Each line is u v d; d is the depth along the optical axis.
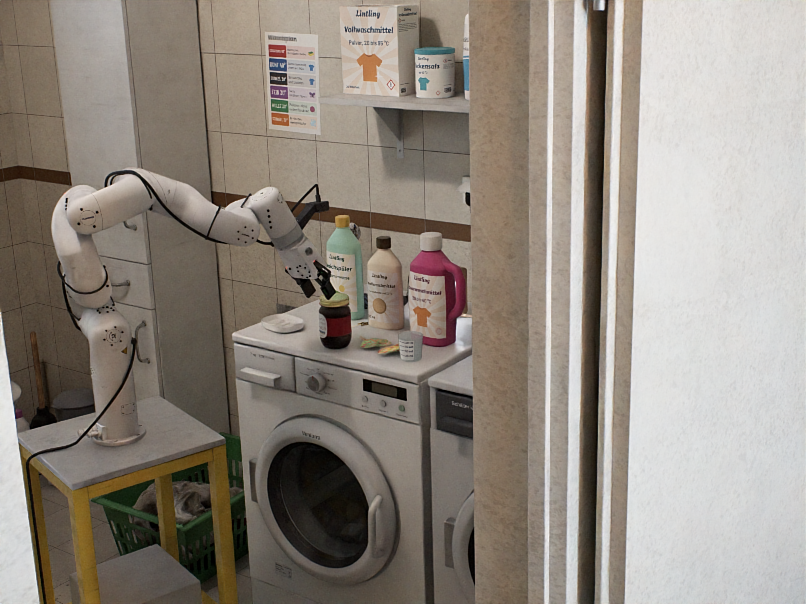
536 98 1.368
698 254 1.493
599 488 1.503
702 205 1.477
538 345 1.455
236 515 3.460
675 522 1.585
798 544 1.859
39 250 4.426
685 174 1.437
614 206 1.394
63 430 2.764
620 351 1.447
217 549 2.772
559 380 1.464
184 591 2.786
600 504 1.508
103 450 2.644
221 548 2.755
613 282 1.423
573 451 1.496
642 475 1.505
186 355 3.791
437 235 2.781
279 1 3.416
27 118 4.263
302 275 2.745
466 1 3.041
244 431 3.049
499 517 1.579
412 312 2.845
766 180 1.572
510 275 1.468
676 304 1.481
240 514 3.542
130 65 3.425
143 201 2.478
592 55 1.376
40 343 4.570
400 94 3.067
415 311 2.835
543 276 1.425
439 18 3.103
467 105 2.849
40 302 4.508
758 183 1.559
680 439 1.552
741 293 1.586
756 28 1.480
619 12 1.327
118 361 2.628
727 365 1.598
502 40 1.389
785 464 1.774
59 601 3.338
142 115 3.489
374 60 3.081
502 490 1.564
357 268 3.017
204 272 3.803
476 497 1.594
